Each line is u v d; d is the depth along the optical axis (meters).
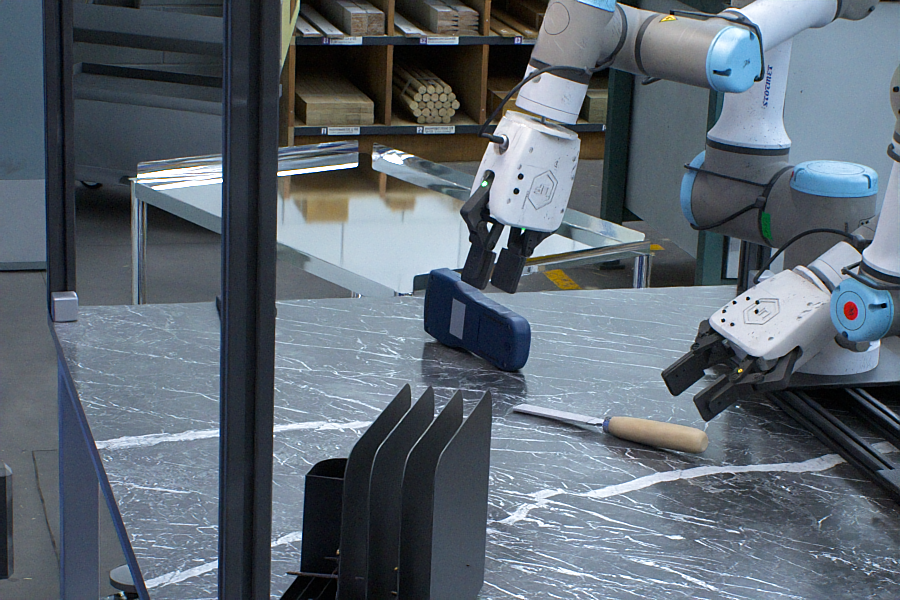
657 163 6.105
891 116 5.653
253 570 1.493
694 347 2.302
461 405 1.844
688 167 2.502
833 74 5.578
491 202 2.262
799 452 2.258
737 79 2.229
